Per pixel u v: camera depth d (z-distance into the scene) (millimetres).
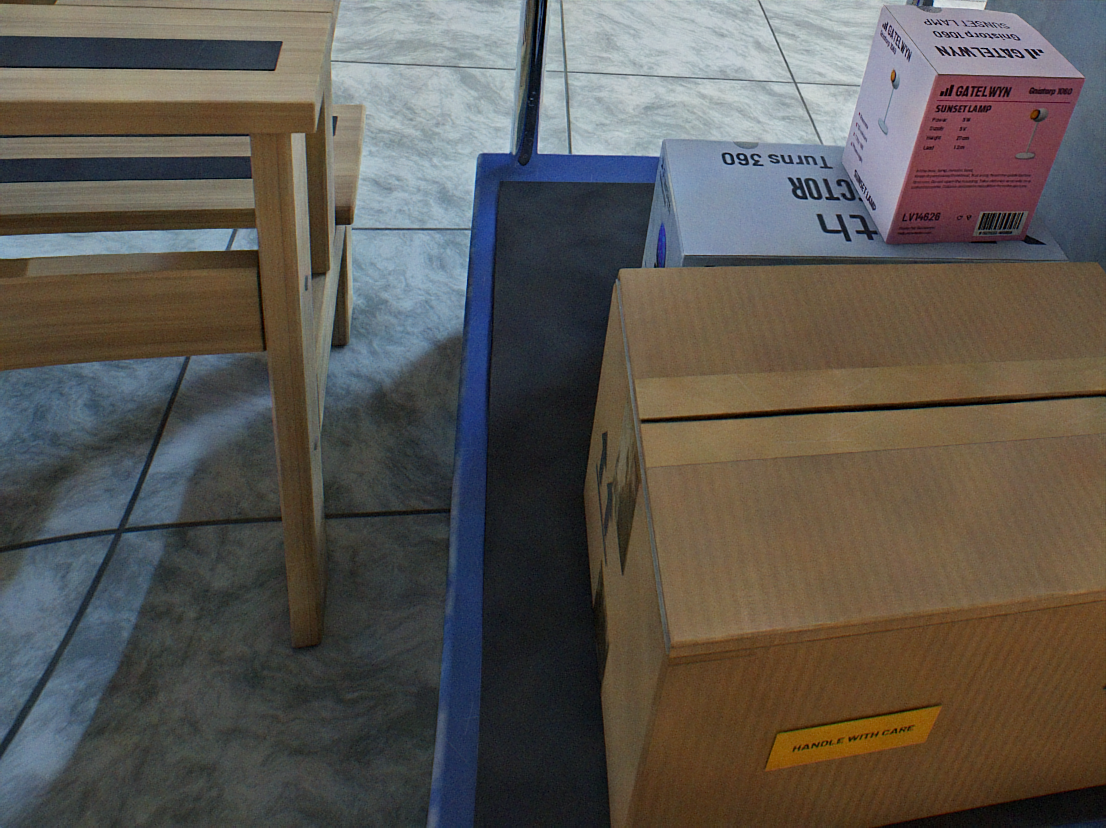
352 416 816
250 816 578
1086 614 415
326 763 600
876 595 386
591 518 563
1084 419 489
